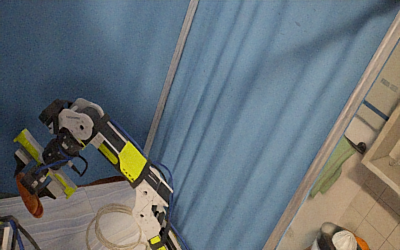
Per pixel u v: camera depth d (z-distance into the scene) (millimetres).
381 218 1289
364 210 1338
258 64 889
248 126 915
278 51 833
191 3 1057
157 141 1287
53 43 859
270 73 853
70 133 756
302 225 1556
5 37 789
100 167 1223
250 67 920
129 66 1065
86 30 911
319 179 1383
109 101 1076
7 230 419
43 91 909
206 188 1035
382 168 1067
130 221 1162
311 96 773
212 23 1024
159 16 1048
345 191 1397
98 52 965
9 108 891
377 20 653
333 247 1036
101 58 979
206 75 1055
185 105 1121
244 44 921
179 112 1147
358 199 1355
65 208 1077
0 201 988
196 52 1097
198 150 1074
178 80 1174
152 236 817
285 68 828
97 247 1018
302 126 788
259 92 880
